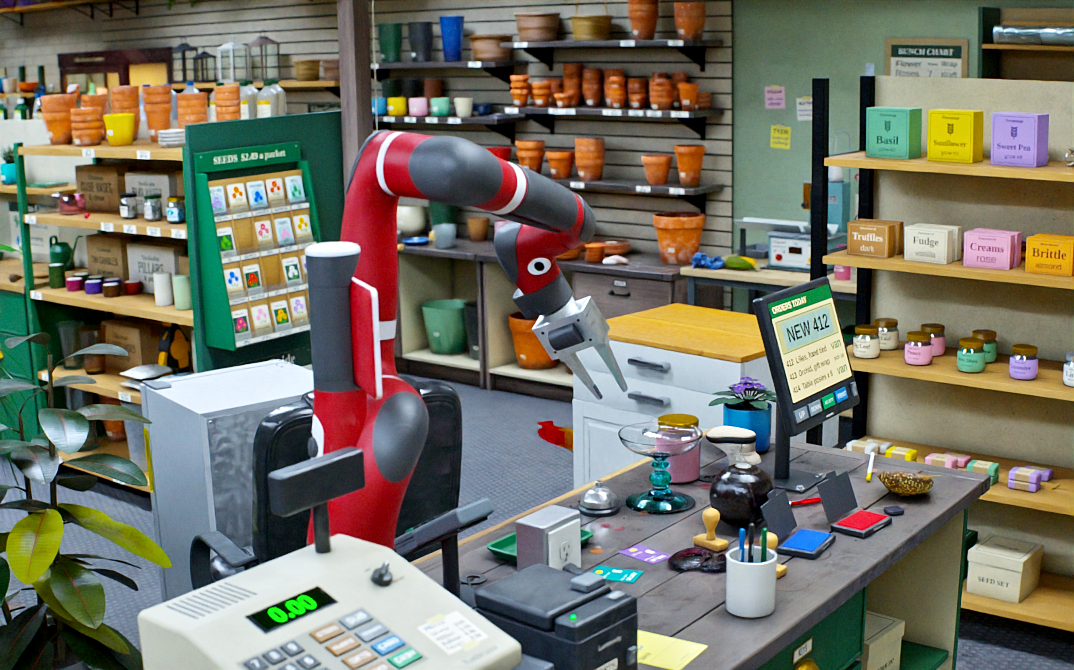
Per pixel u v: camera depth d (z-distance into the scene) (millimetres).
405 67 7489
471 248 7339
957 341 4330
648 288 6566
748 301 6818
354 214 2220
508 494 5672
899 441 4507
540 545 2234
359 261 2229
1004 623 4282
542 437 6448
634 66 6926
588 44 6731
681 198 6672
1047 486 4010
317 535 1910
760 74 6527
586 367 5083
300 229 5232
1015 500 3922
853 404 2891
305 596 1784
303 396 3040
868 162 4006
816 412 2755
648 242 7087
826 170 4118
